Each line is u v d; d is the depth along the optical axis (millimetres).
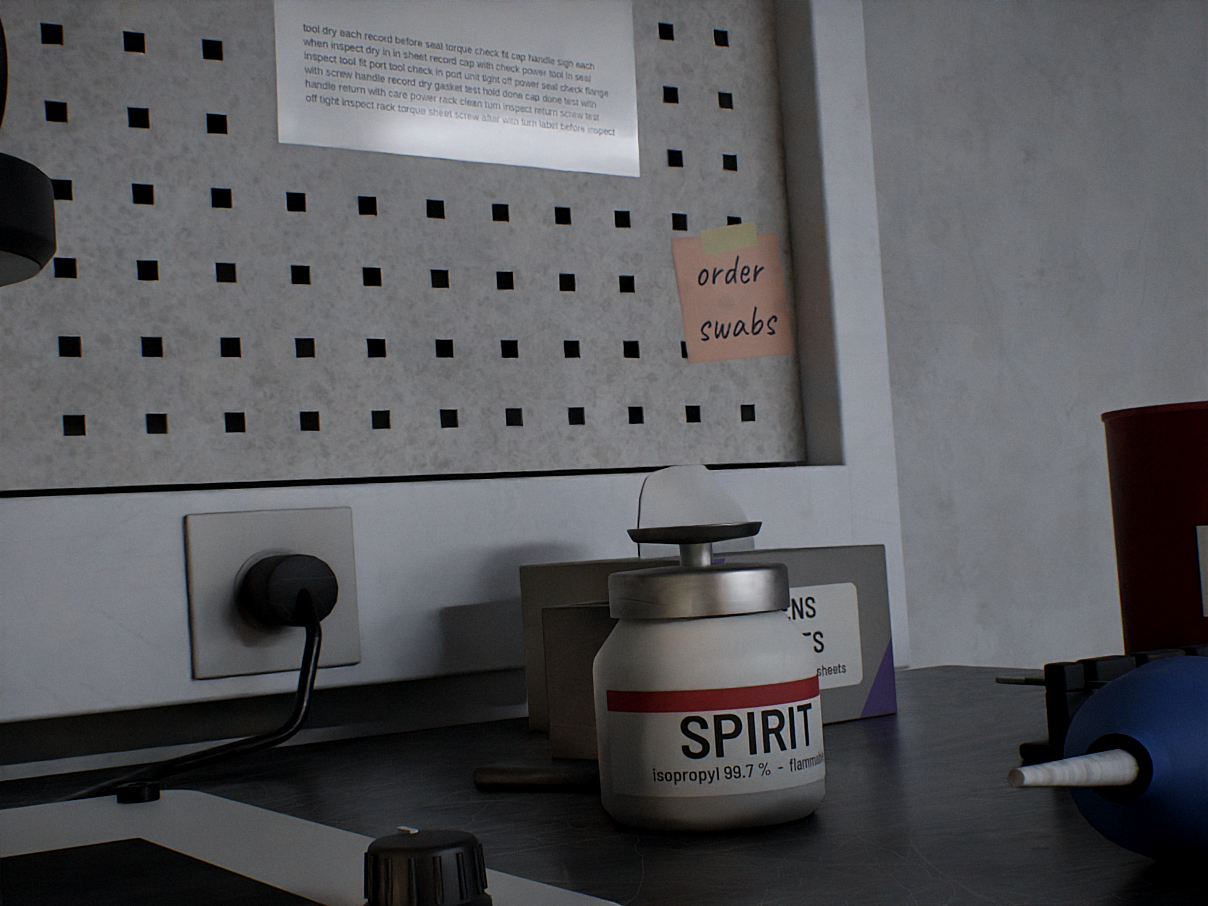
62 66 809
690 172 994
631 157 971
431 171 907
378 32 894
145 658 772
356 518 830
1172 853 402
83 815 499
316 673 814
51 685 750
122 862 414
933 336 1146
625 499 911
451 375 905
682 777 507
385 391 885
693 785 506
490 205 924
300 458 858
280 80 864
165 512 782
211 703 873
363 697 917
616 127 967
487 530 867
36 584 750
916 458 1131
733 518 815
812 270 1014
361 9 890
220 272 891
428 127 906
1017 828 487
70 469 799
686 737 506
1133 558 764
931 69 1161
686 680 507
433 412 898
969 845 467
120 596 768
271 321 855
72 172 808
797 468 973
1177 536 744
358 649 822
